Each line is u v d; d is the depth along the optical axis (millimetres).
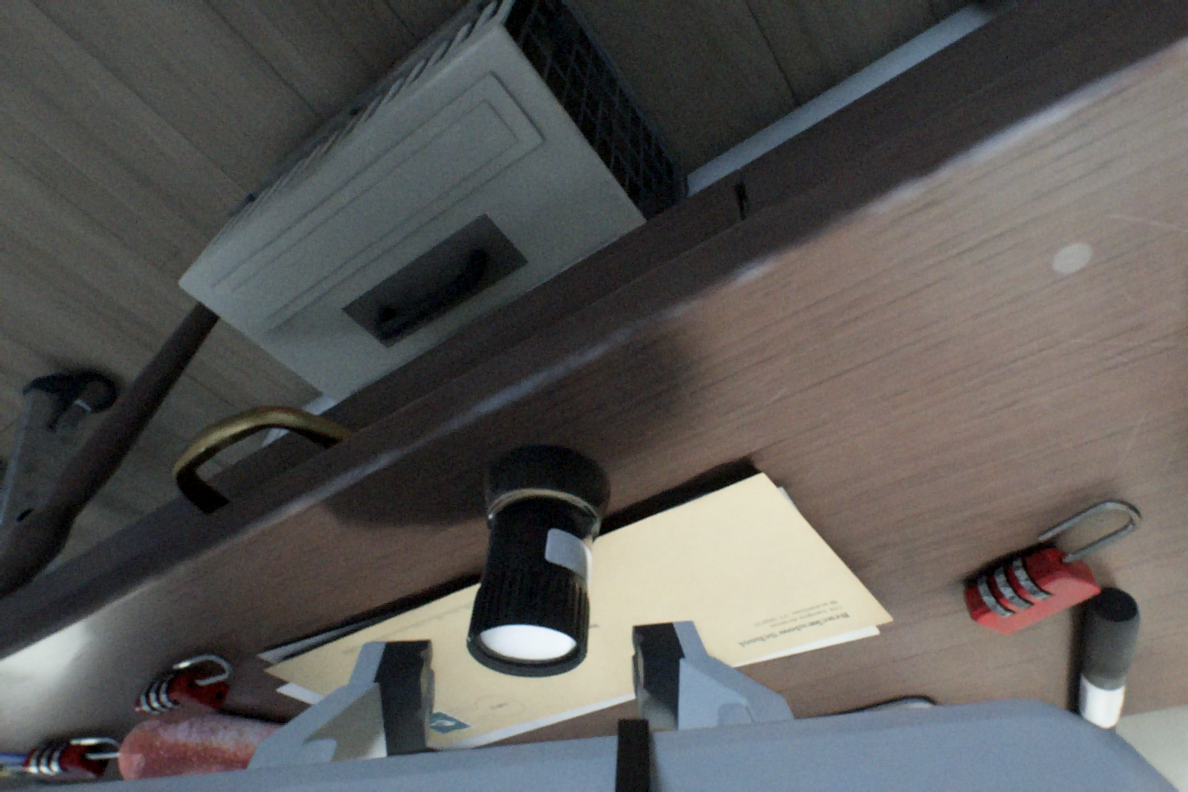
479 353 301
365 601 272
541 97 627
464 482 219
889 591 259
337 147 700
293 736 126
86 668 320
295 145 976
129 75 915
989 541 235
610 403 193
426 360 336
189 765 341
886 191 150
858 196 154
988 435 199
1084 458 205
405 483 220
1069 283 163
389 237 727
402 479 219
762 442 203
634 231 292
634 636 163
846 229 154
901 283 164
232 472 399
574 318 196
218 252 750
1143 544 235
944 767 110
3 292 1166
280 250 741
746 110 929
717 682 142
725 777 108
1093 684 282
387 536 241
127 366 1277
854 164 163
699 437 202
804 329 174
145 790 105
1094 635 256
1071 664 297
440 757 112
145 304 1177
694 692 149
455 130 644
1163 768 328
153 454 1450
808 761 111
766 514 216
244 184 1019
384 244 733
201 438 304
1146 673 302
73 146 984
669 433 201
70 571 465
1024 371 182
